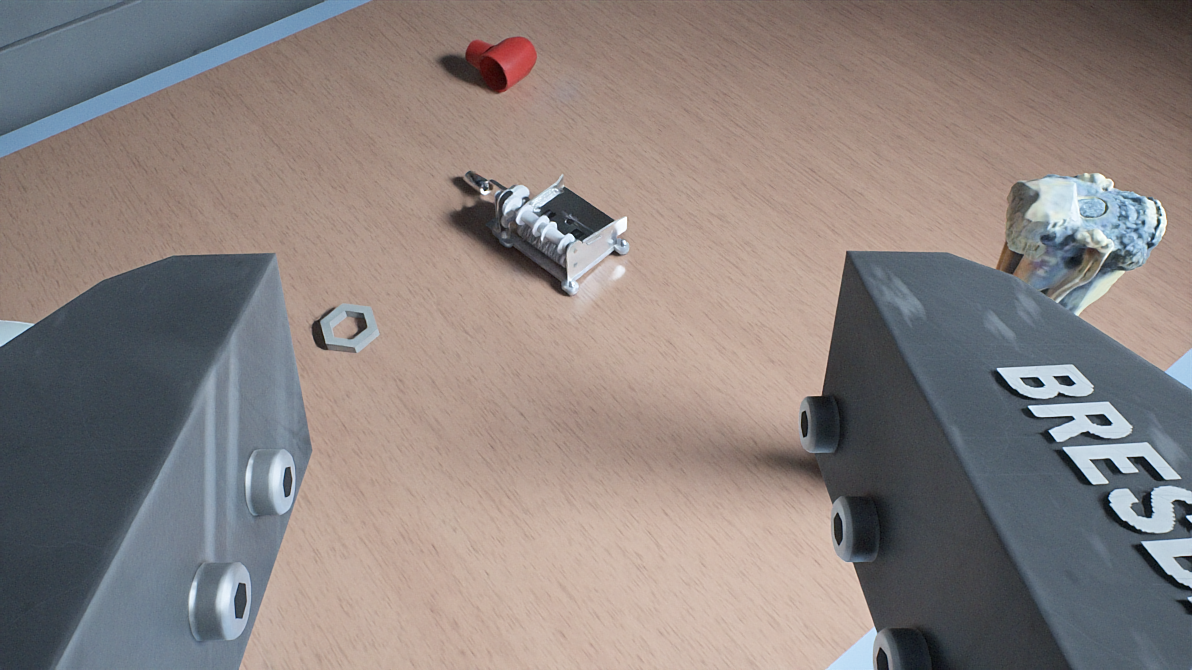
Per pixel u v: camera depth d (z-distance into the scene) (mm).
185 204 551
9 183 565
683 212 539
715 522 423
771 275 509
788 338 484
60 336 82
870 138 573
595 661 387
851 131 577
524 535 421
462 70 620
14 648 55
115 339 82
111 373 78
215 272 92
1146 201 290
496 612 400
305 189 556
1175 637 56
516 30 645
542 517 426
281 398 97
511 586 407
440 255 523
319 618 400
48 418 73
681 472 439
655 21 648
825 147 569
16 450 70
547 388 468
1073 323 85
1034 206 289
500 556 415
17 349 81
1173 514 64
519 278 512
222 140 584
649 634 393
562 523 424
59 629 56
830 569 409
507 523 425
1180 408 75
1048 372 78
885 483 85
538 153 571
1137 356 81
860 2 656
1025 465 68
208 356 80
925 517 75
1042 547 62
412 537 422
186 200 553
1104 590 59
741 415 457
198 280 90
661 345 483
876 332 87
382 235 533
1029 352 81
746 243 524
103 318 85
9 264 525
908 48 625
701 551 415
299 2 871
